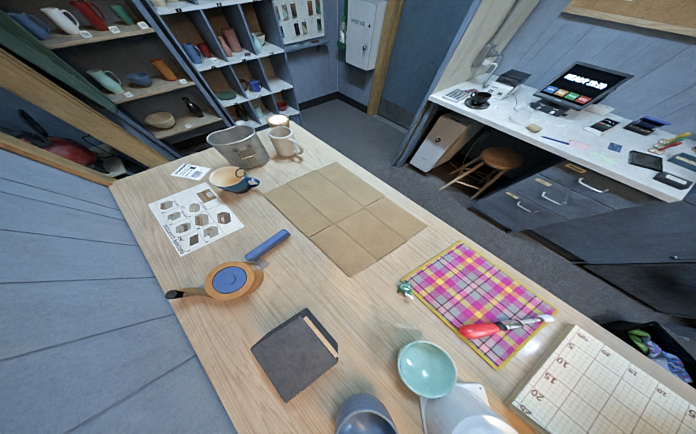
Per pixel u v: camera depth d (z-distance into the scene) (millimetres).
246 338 350
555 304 382
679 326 1046
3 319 202
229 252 436
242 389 314
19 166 367
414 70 1515
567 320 367
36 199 340
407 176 1669
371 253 429
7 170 341
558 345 338
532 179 983
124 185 537
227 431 283
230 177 515
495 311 371
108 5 930
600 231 1003
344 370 327
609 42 812
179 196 517
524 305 377
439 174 1683
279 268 417
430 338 351
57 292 257
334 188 525
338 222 470
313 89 2046
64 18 876
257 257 403
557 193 948
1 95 1037
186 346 339
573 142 827
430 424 276
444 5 1128
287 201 502
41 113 1168
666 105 825
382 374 324
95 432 191
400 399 308
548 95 887
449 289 392
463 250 436
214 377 322
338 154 606
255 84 1496
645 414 292
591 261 1154
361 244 440
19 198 318
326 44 1722
